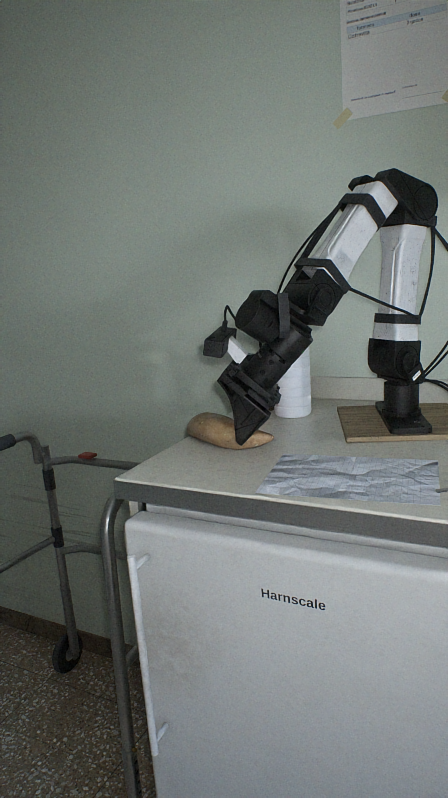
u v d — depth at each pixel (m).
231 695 0.822
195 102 1.274
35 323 1.647
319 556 0.707
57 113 1.447
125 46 1.319
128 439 1.588
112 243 1.462
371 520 0.691
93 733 1.522
